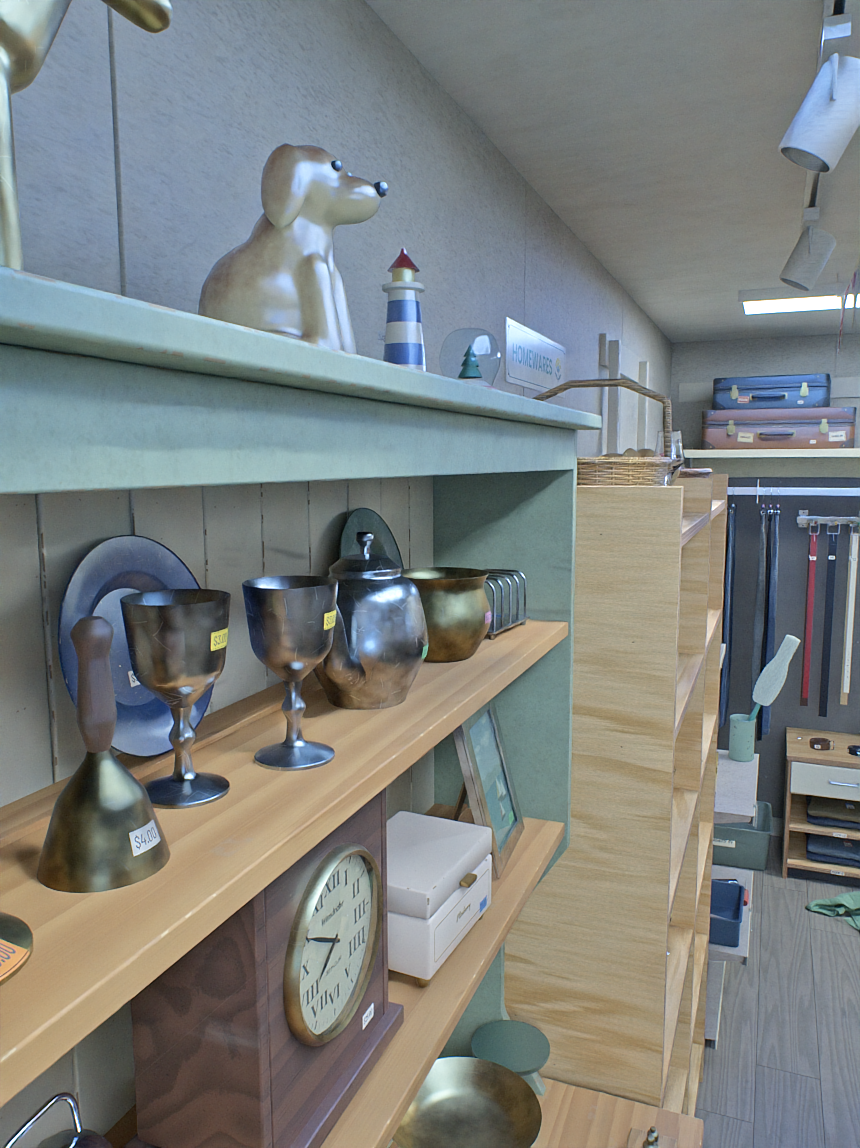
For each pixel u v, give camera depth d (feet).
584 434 7.831
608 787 4.314
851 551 12.600
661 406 12.820
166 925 1.404
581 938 4.468
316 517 3.147
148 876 1.568
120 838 1.544
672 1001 5.442
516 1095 3.693
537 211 6.032
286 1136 2.052
